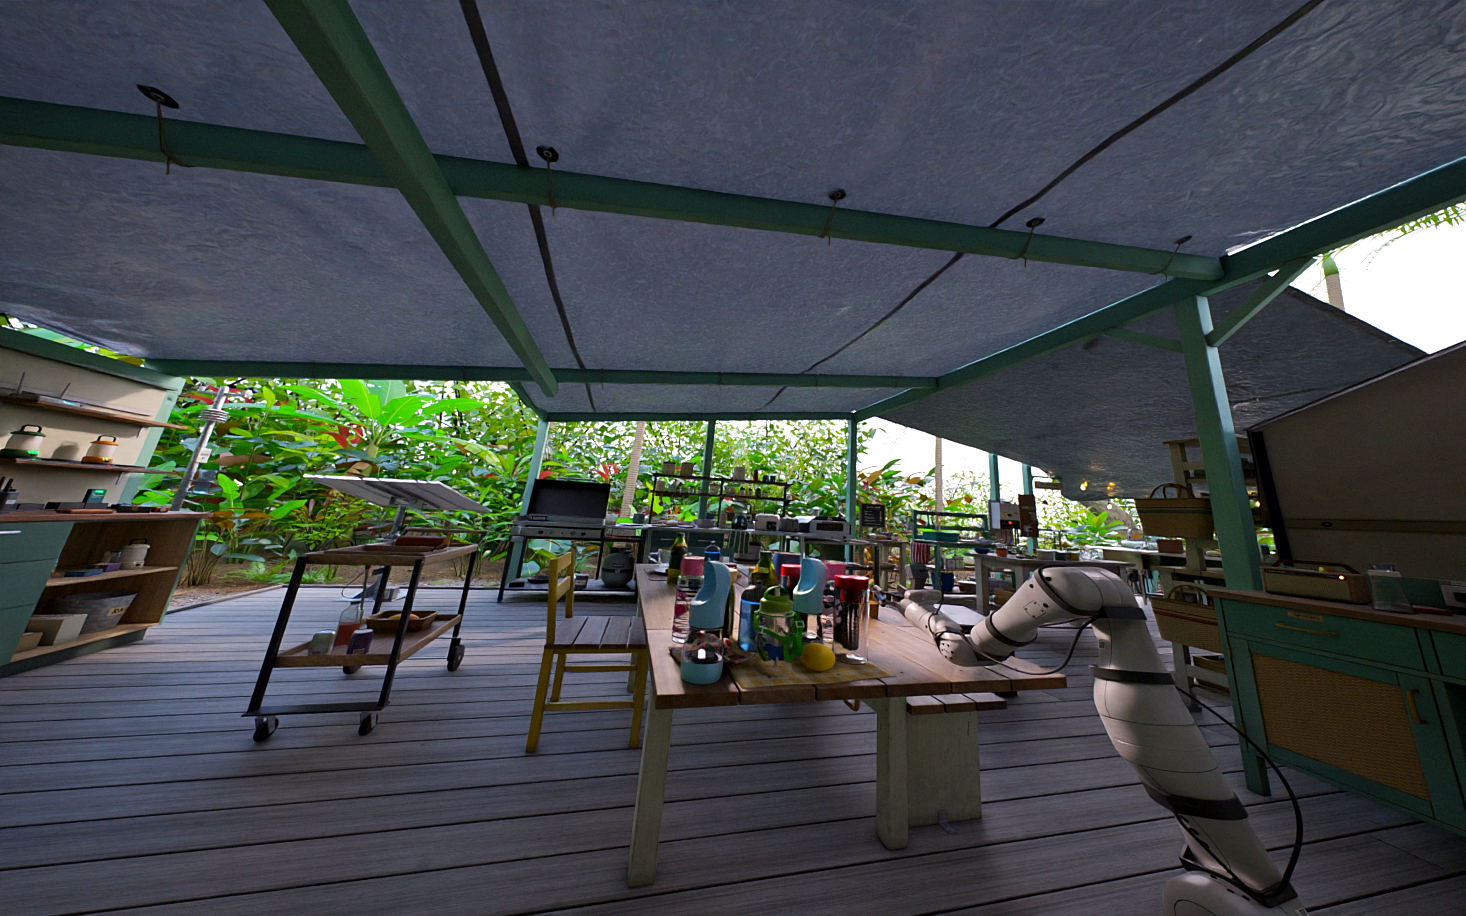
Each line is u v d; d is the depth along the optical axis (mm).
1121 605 571
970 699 1217
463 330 2218
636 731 1483
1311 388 2804
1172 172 1434
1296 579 1502
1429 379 1574
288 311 1959
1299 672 1353
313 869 932
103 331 2192
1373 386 1694
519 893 901
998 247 1702
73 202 1290
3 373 1861
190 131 1080
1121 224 1736
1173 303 2229
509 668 2112
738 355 2915
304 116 1086
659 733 1004
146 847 965
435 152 1221
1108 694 537
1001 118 1179
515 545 4104
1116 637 575
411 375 2866
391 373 2839
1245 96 1140
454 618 2016
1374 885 1045
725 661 748
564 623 1758
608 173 1327
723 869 989
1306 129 1284
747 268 1827
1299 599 1440
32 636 1826
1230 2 897
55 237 1430
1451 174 1483
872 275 1973
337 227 1461
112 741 1349
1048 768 1482
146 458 2466
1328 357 2503
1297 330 2373
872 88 1078
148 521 2351
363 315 2030
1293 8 911
